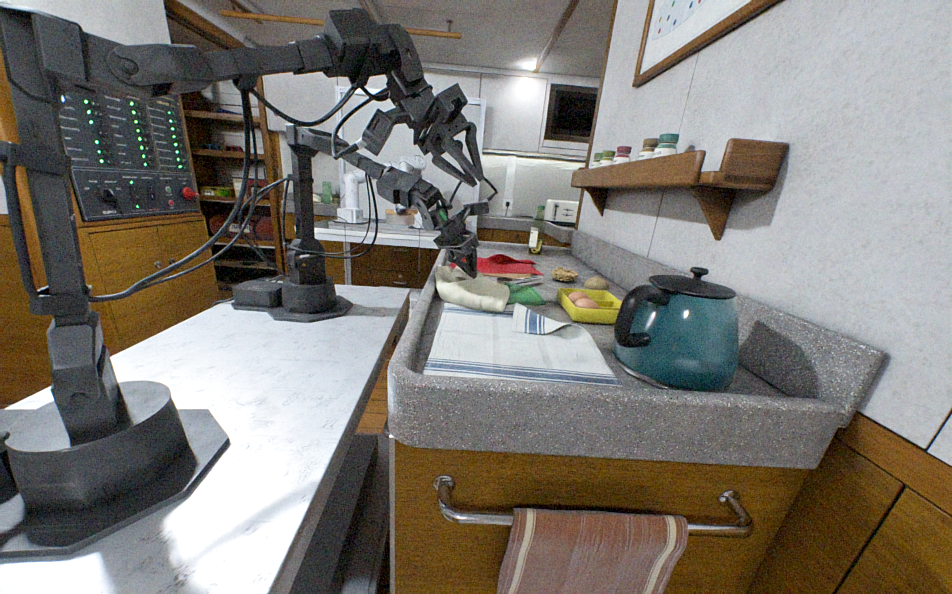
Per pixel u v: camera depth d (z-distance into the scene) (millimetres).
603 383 485
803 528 474
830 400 433
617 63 1214
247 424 484
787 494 483
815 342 460
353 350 717
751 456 440
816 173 490
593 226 1336
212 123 3399
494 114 2690
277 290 890
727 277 641
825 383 444
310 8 1894
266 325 801
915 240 377
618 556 419
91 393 327
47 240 301
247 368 620
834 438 444
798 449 437
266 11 1971
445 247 733
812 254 487
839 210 456
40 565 298
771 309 530
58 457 319
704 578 541
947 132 357
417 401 409
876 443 399
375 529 973
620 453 437
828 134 477
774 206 553
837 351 432
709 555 524
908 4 398
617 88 1199
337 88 2493
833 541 436
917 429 365
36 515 330
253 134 413
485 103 2520
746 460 442
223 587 293
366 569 871
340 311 897
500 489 475
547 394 407
